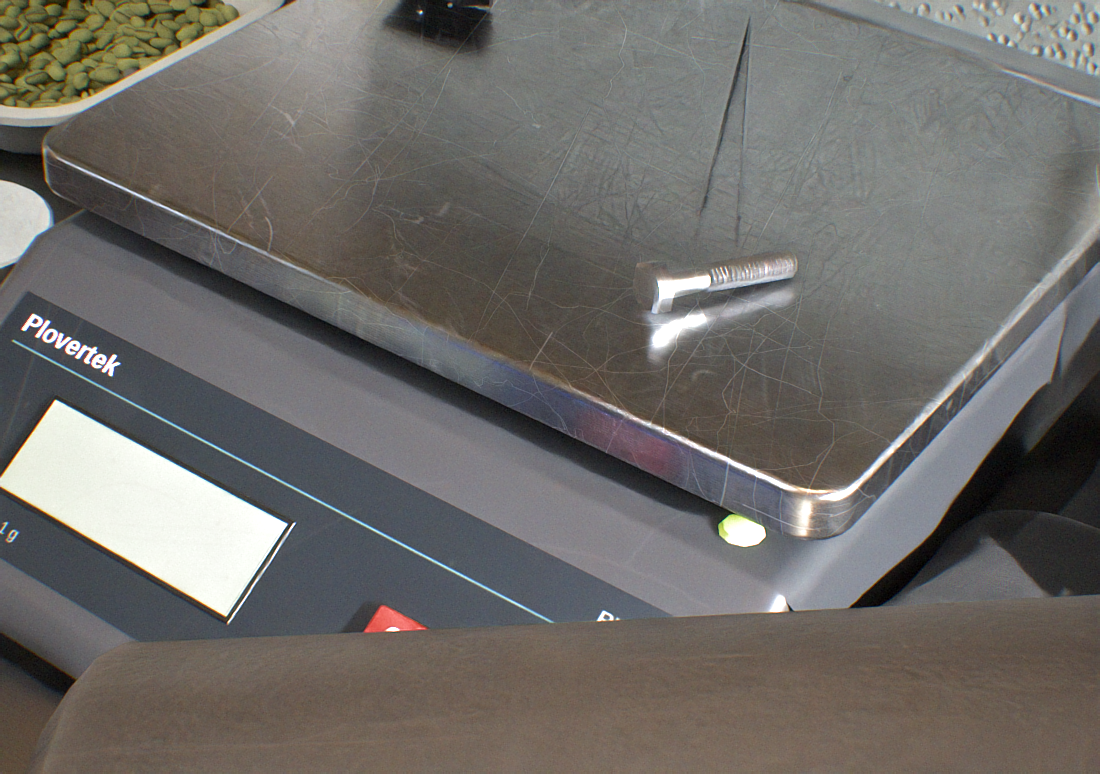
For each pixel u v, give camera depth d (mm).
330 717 60
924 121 626
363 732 60
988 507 601
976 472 587
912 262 562
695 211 578
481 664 64
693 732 59
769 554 502
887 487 504
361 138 603
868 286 552
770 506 488
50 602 545
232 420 555
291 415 551
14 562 553
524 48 653
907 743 58
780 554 502
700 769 57
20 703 552
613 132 612
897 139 617
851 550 516
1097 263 620
